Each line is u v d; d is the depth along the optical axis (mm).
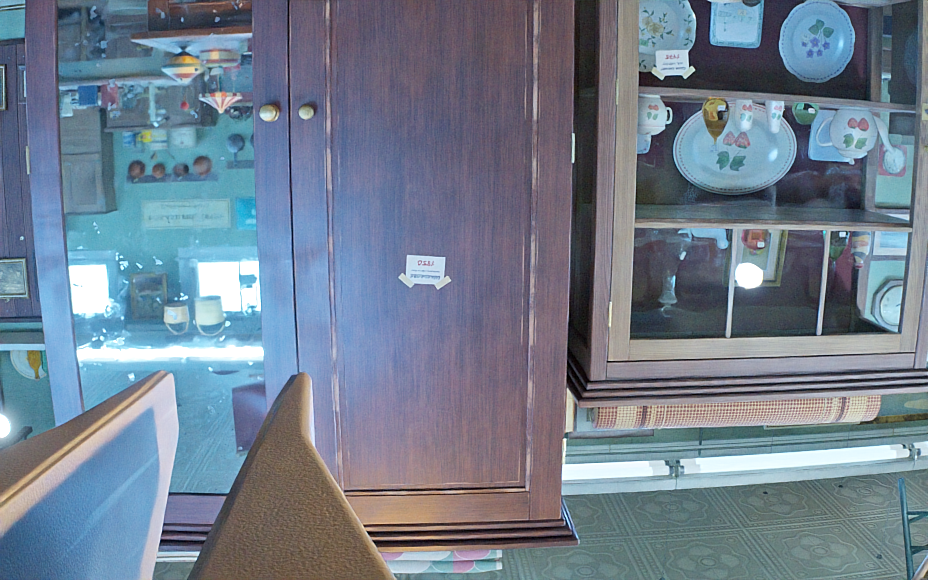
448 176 1577
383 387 1664
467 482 1726
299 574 73
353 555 76
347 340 1636
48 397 4394
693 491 4553
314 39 1495
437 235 1602
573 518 4259
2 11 3863
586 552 3904
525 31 1524
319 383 1648
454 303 1635
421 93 1537
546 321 1655
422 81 1532
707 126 2102
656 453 4737
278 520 83
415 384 1667
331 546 78
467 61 1530
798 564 3709
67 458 98
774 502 4378
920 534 3906
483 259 1620
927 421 4873
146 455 122
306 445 103
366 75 1521
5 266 4175
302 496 89
